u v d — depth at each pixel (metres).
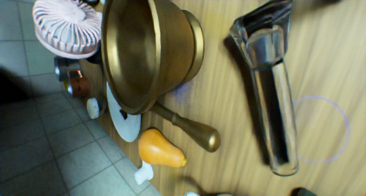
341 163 0.171
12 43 0.669
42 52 0.774
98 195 0.420
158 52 0.157
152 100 0.182
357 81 0.152
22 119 0.620
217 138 0.257
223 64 0.252
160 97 0.364
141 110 0.193
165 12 0.182
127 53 0.264
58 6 0.234
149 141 0.334
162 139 0.345
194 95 0.300
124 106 0.222
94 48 0.266
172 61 0.193
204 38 0.267
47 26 0.228
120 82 0.247
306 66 0.180
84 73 0.688
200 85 0.288
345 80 0.159
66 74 0.673
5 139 0.512
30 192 0.383
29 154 0.482
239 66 0.236
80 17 0.246
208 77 0.274
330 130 0.174
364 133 0.154
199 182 0.328
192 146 0.324
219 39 0.249
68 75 0.629
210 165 0.302
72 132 0.616
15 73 0.704
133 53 0.273
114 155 0.560
